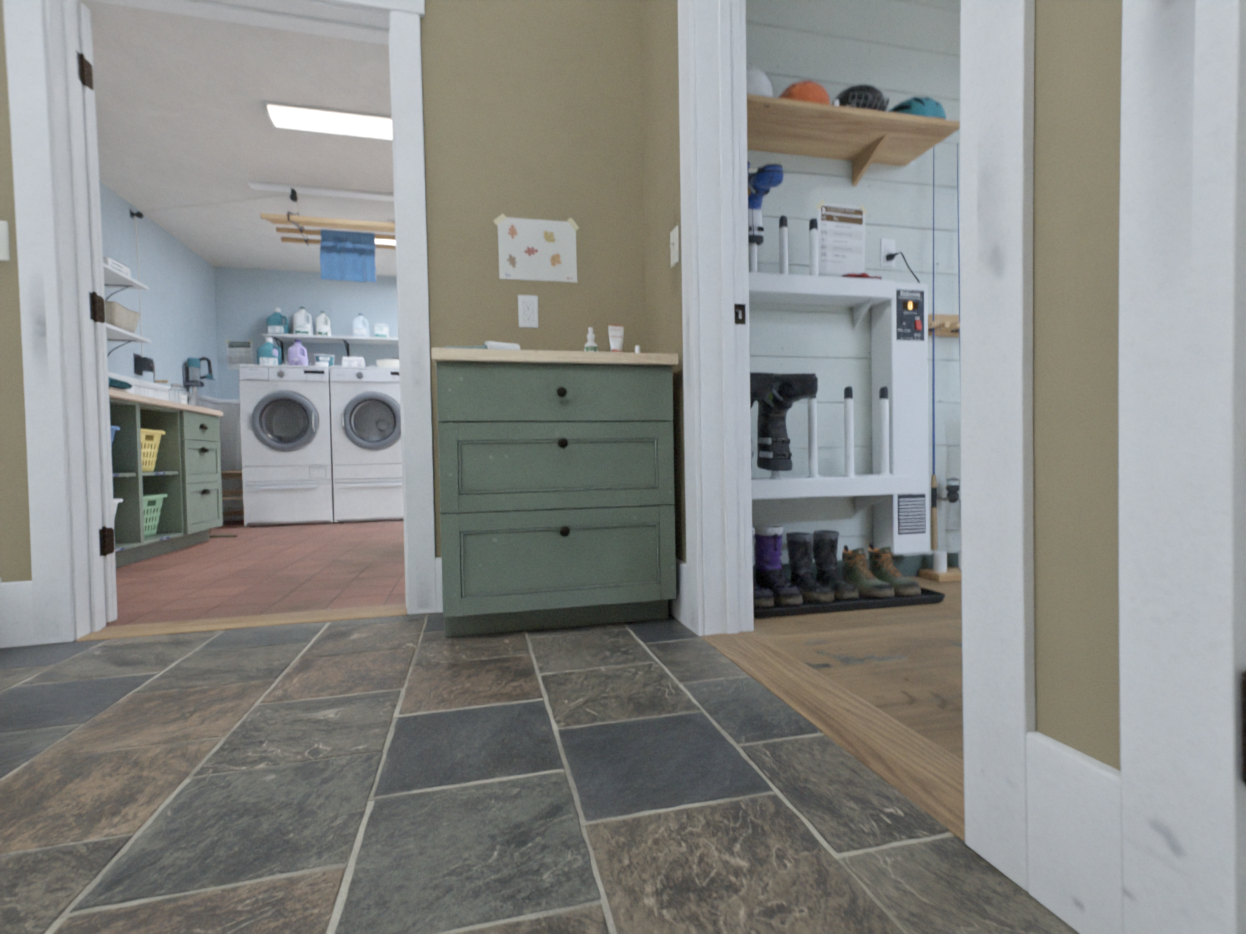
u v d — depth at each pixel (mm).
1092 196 633
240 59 2832
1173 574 553
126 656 1669
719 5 1700
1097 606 638
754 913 685
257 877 766
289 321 5885
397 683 1418
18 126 1769
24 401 1796
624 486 1809
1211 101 519
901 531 2367
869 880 736
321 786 972
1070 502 663
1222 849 524
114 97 3114
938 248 2544
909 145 2326
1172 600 554
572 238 2173
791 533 2242
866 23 2443
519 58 2119
